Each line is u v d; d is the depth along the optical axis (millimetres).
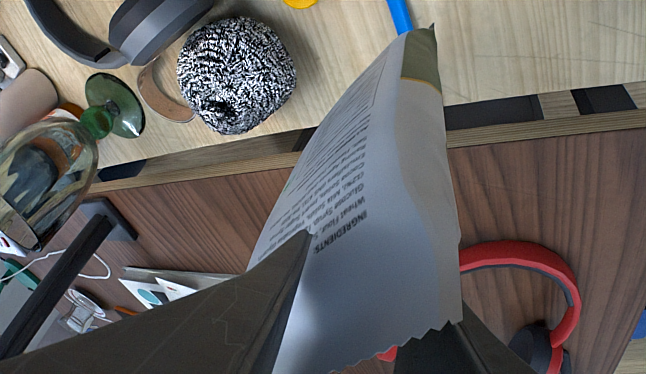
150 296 563
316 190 98
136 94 352
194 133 363
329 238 82
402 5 220
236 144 1392
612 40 196
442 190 74
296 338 83
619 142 217
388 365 540
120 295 705
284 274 57
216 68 233
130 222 483
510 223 294
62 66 356
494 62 234
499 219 295
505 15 212
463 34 229
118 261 588
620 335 346
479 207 293
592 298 321
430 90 119
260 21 266
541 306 351
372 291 69
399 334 56
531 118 490
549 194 263
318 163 115
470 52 236
